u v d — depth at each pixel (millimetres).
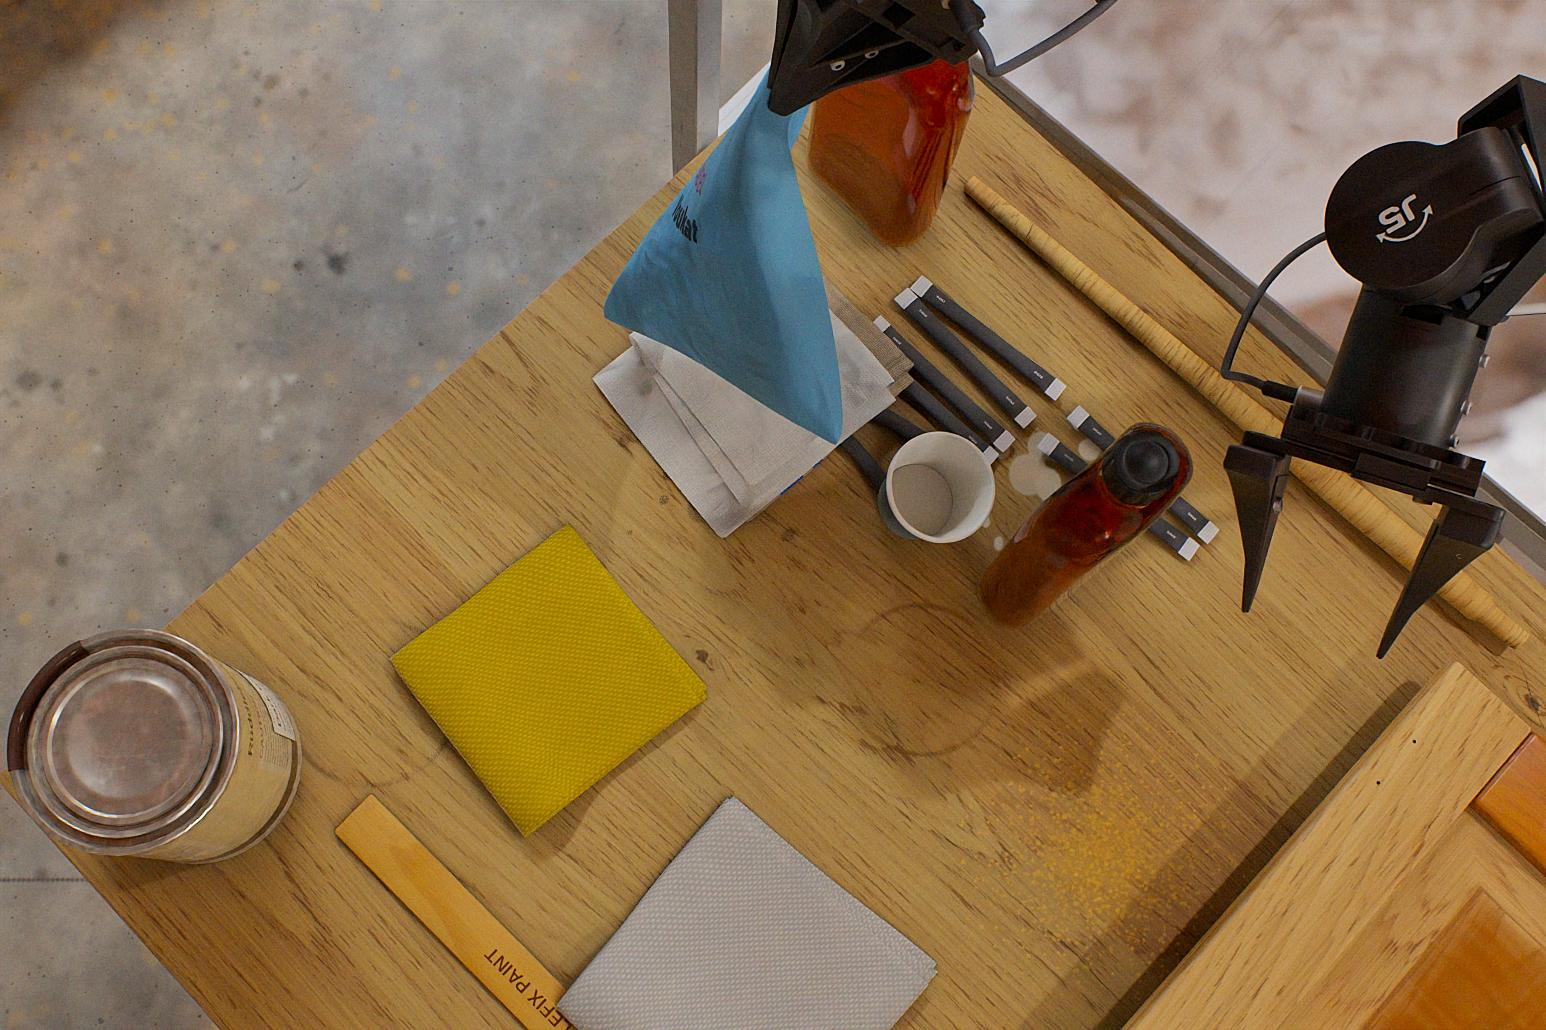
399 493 906
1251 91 1009
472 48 1772
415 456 911
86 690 752
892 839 871
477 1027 836
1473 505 630
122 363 1662
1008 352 937
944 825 874
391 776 866
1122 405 940
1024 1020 851
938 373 931
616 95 1766
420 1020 836
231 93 1745
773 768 877
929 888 865
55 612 1595
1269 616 912
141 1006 1507
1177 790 884
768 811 871
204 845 787
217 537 1622
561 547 897
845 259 954
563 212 1729
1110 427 936
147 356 1666
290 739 849
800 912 853
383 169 1731
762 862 859
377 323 1687
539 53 1775
